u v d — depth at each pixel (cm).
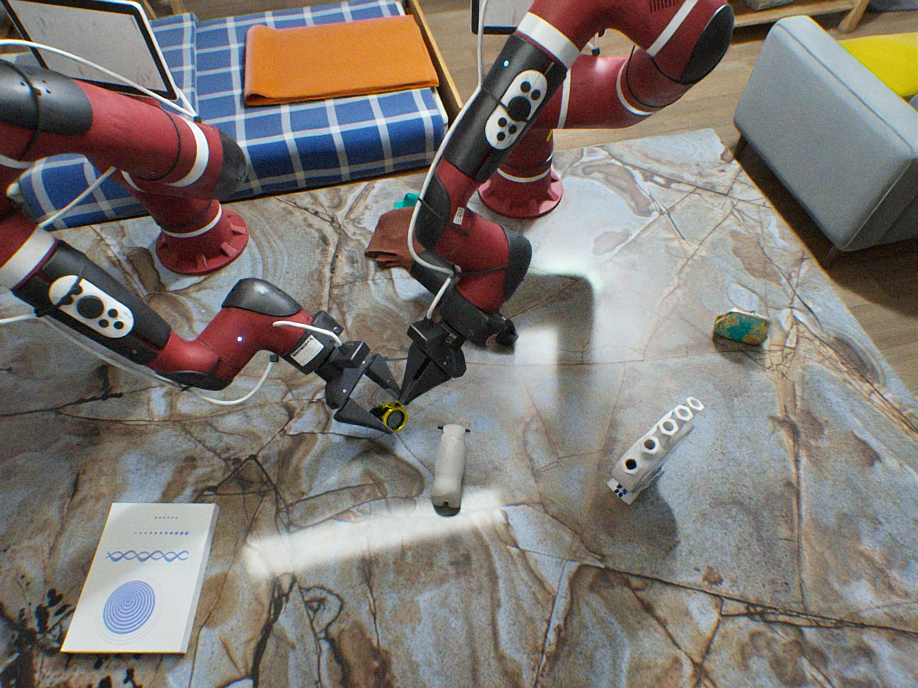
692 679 88.5
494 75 79.2
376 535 100.6
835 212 213.6
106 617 91.9
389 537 100.4
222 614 93.9
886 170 190.4
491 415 113.1
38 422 112.9
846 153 203.8
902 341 212.9
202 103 215.5
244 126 207.9
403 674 89.1
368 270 133.6
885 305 222.0
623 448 109.2
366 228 140.9
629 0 73.5
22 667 89.9
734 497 103.9
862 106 195.1
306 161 208.3
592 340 122.6
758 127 242.6
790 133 226.8
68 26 95.3
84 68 101.6
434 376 100.9
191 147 89.5
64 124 68.0
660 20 73.7
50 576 97.3
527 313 126.6
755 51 317.4
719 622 92.8
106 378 118.3
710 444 109.5
